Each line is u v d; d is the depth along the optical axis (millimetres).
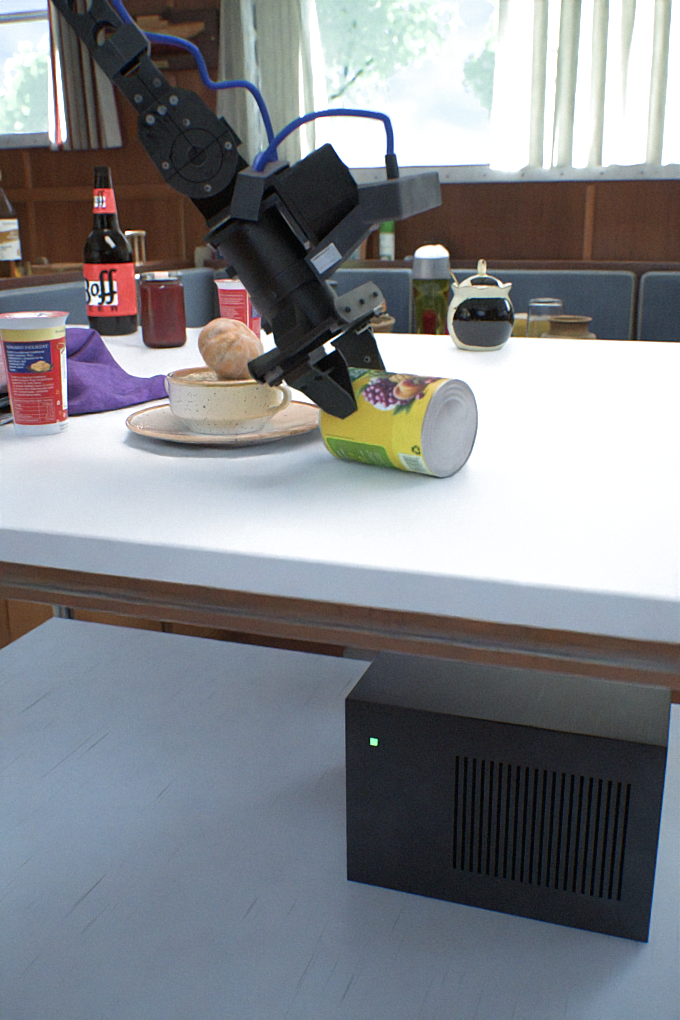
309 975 1074
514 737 1097
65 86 3210
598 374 1244
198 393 871
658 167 2755
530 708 1128
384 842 1194
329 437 788
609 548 597
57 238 3431
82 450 865
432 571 562
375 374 777
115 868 1256
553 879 1130
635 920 1110
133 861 1270
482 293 1428
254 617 621
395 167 707
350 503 697
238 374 882
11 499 716
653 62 2672
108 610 656
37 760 1510
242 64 3023
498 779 1118
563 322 1972
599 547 599
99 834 1326
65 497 719
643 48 2669
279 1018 1016
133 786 1439
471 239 2980
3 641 2373
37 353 901
